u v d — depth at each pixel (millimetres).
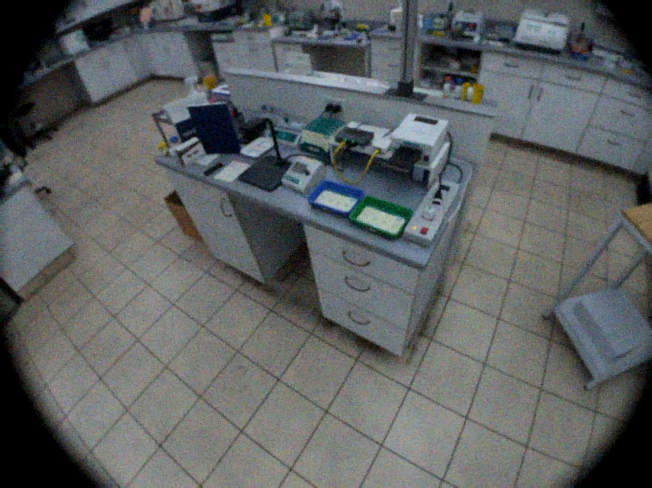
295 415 1443
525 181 2527
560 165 2653
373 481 1224
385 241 991
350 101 1381
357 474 1249
